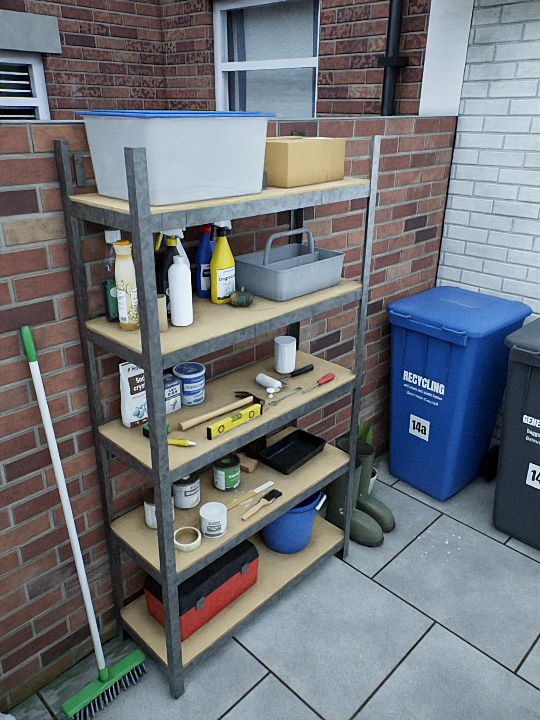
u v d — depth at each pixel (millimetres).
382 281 2832
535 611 2326
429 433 2844
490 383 2773
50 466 1784
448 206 3052
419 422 2867
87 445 1856
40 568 1862
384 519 2706
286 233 1957
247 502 2104
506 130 2749
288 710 1938
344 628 2235
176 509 2066
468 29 2746
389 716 1924
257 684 2023
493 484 3089
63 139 1519
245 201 1558
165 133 1738
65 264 1627
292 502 2146
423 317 2635
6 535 1740
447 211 3064
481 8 2689
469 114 2849
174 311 1654
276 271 1831
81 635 2073
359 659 2114
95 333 1651
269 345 2357
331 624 2251
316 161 1819
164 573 1765
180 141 1780
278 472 2277
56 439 1769
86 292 1690
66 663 2060
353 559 2570
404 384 2862
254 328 1725
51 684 2022
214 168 1903
